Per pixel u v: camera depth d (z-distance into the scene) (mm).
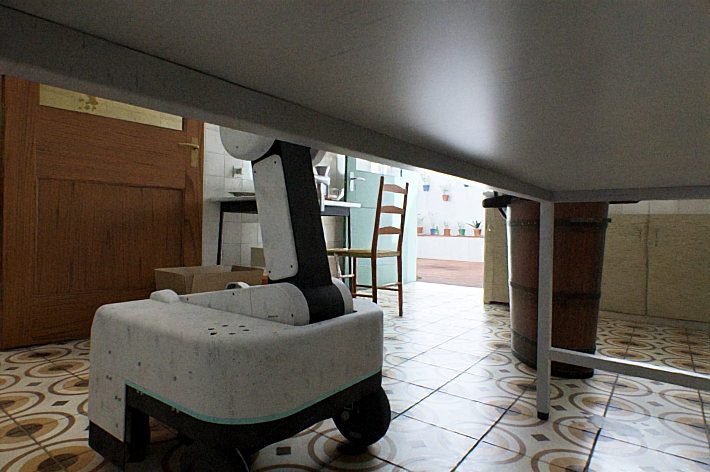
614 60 305
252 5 240
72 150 2013
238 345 713
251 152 884
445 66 323
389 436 1149
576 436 1170
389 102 417
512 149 640
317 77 352
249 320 847
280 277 898
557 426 1228
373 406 1062
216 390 714
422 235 8512
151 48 301
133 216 2219
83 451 1044
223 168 2819
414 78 349
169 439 1110
